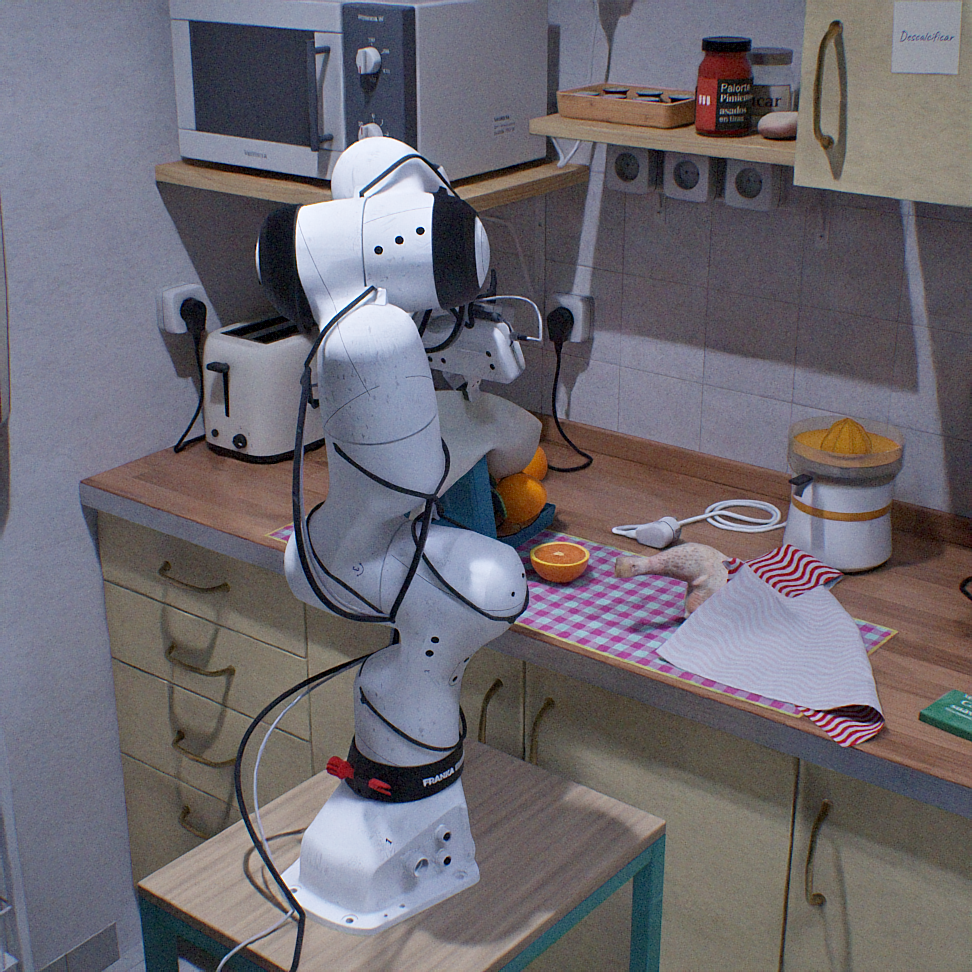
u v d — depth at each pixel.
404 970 1.556
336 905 1.632
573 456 2.567
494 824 1.788
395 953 1.580
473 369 2.029
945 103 1.744
